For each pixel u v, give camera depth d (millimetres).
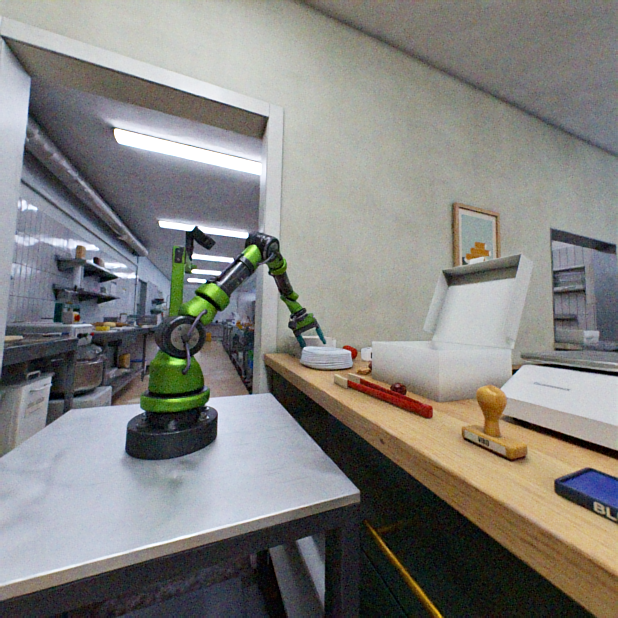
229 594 702
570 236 2196
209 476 414
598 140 2299
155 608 664
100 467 431
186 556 299
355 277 1381
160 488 382
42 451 477
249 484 396
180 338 515
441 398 503
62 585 259
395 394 497
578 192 2220
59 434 547
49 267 2852
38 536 294
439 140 1660
